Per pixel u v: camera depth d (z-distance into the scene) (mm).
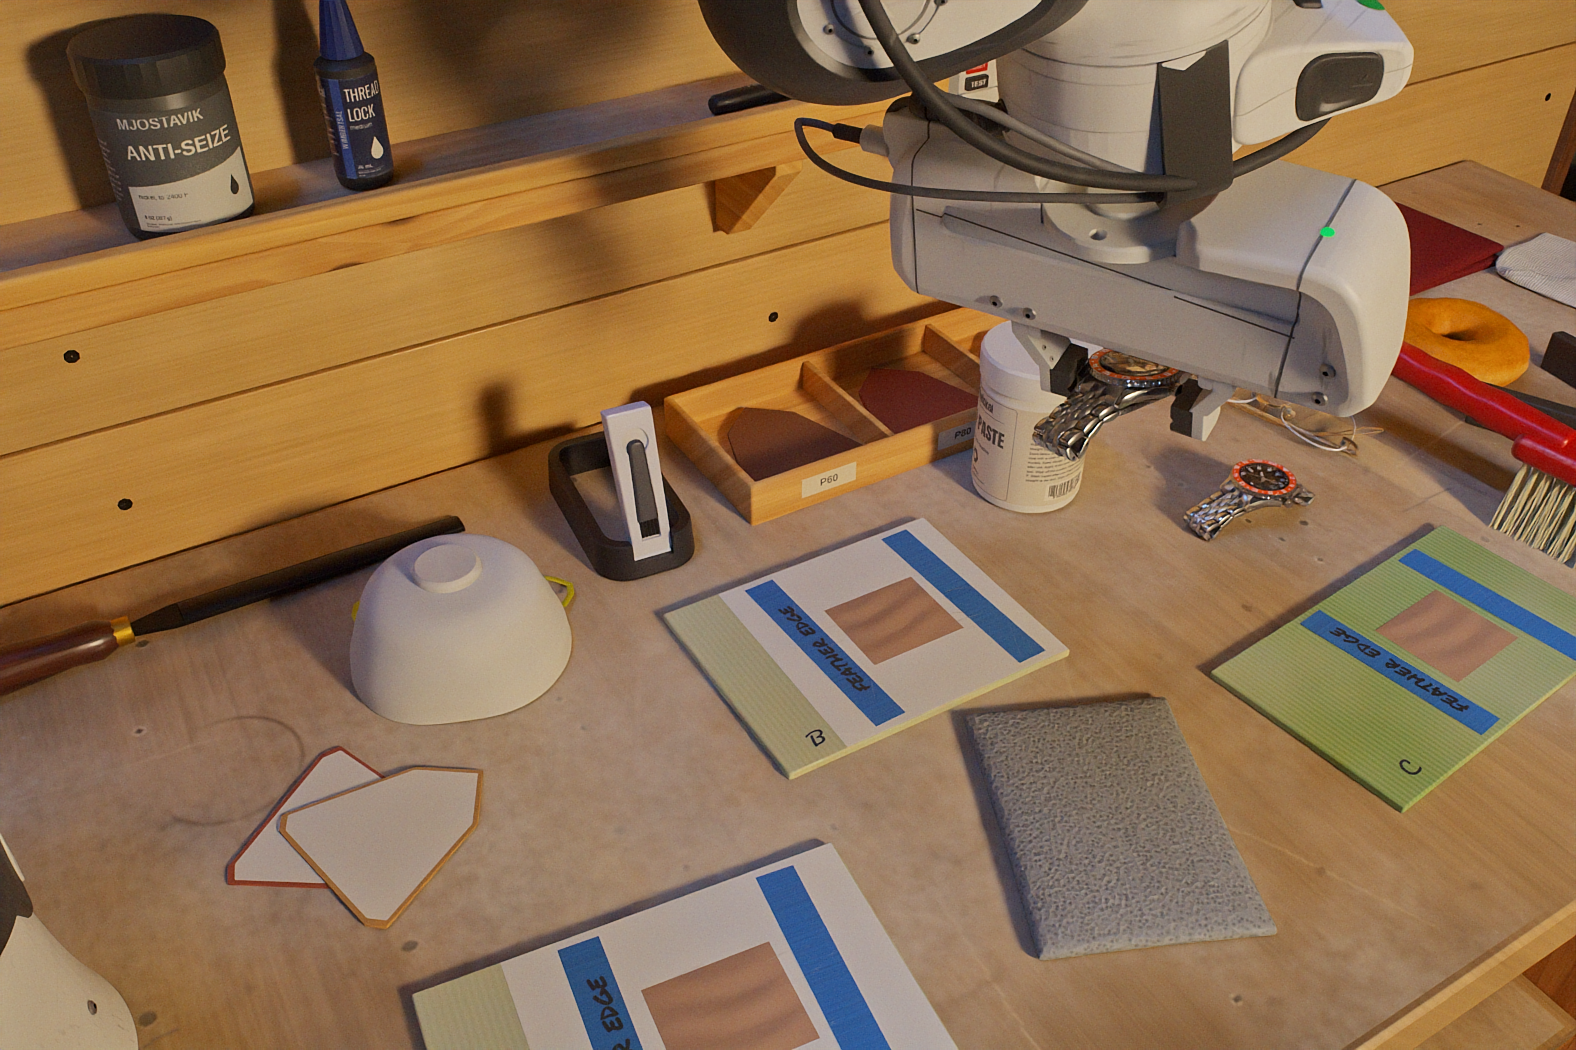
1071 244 491
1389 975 593
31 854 644
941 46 379
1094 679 740
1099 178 413
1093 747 688
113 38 629
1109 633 769
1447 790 677
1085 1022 575
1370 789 675
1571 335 976
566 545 831
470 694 704
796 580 797
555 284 868
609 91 816
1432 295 1086
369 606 710
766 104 811
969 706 723
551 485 866
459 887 630
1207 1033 571
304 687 734
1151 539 837
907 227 553
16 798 672
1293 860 643
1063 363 582
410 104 758
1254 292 479
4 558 777
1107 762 680
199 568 814
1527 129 1340
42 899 624
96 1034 537
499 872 637
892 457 878
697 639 757
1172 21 401
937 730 710
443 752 697
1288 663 742
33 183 681
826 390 931
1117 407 564
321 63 676
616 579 802
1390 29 439
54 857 643
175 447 795
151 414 777
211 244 643
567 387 915
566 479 843
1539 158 1379
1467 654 746
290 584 790
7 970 485
